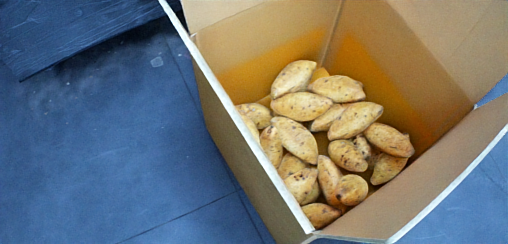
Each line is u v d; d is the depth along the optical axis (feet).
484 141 0.823
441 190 0.729
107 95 2.528
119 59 2.676
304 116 2.080
